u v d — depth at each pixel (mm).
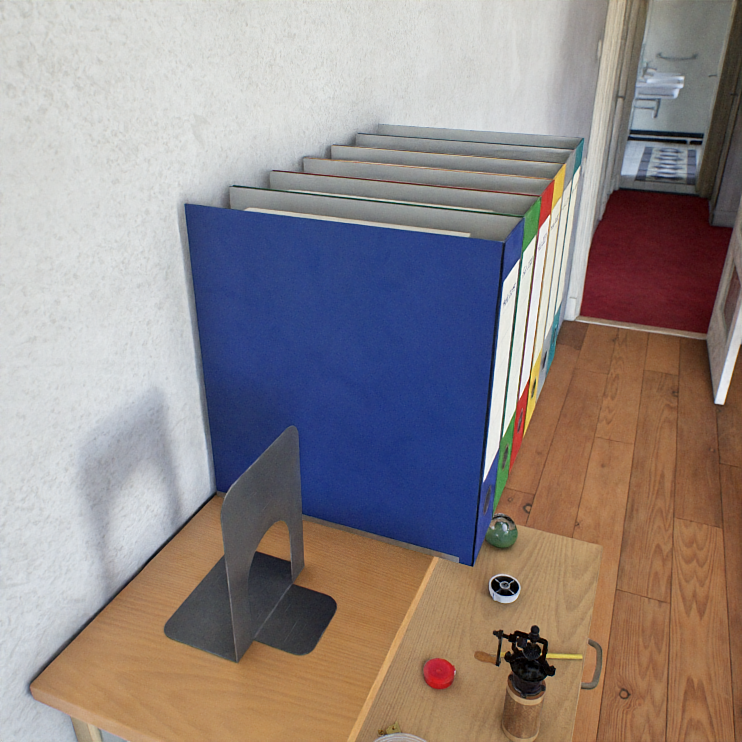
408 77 1105
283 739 510
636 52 6683
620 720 1967
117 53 526
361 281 583
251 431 703
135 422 623
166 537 701
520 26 1786
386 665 577
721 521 2708
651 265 5264
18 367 491
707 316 4429
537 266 706
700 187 7105
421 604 1298
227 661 570
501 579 1338
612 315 4446
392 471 656
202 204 658
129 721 522
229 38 652
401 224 626
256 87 709
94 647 582
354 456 666
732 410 3430
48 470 535
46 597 557
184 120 612
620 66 5621
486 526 704
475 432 604
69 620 588
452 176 751
